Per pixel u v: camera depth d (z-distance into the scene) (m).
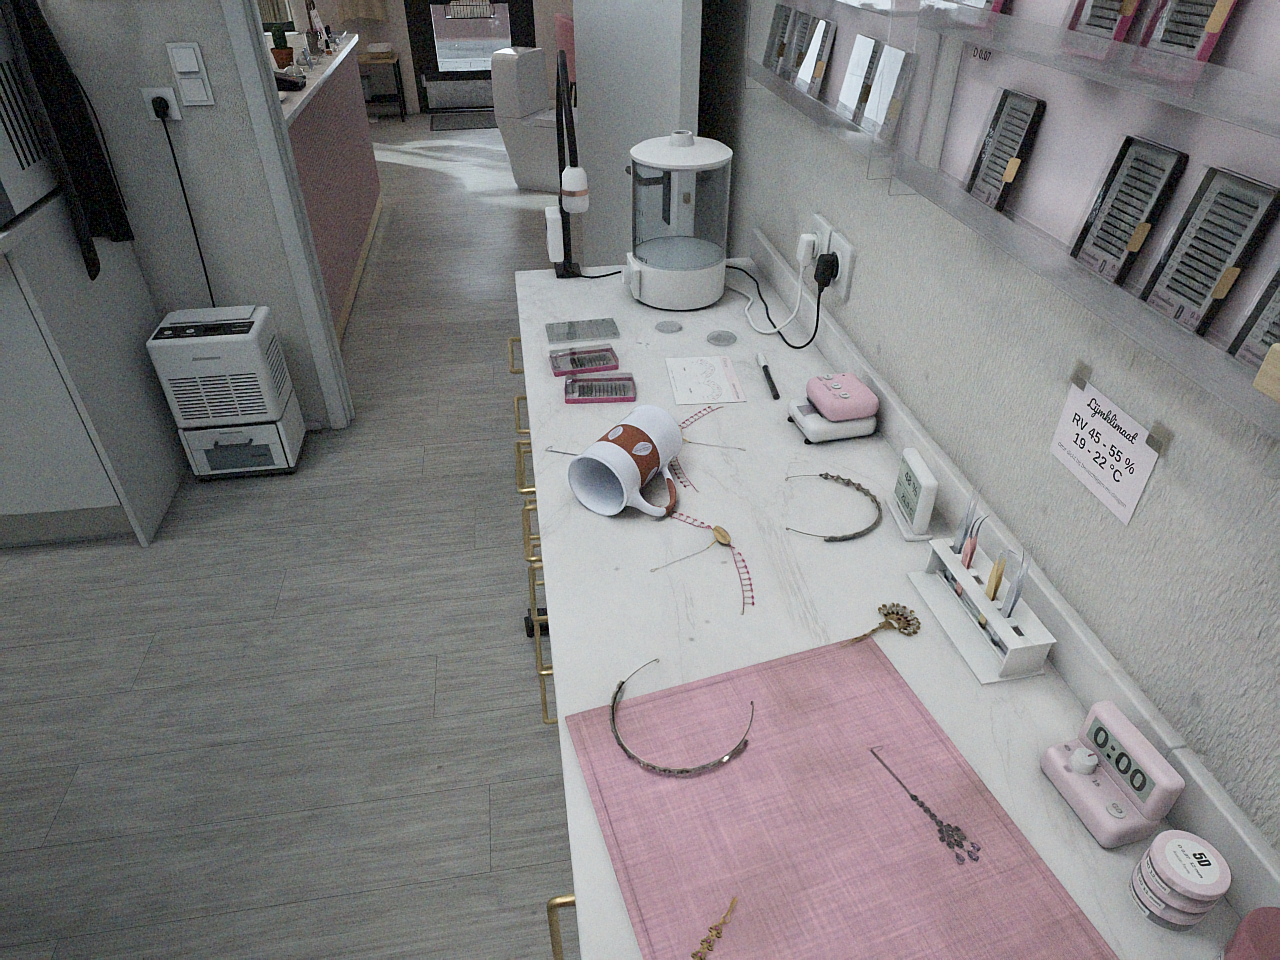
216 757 1.773
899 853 0.647
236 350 2.355
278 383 2.517
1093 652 0.745
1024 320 0.825
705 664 0.810
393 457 2.710
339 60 3.773
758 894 0.620
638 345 1.376
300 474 2.631
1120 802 0.654
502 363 3.247
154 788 1.712
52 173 2.031
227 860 1.585
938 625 0.853
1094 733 0.680
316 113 3.303
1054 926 0.601
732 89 1.769
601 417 1.188
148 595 2.180
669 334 1.410
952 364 0.971
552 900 0.727
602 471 1.045
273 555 2.311
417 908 1.511
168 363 2.345
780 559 0.936
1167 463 0.657
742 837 0.658
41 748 1.792
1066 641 0.781
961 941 0.593
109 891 1.536
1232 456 0.595
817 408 1.145
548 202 4.918
